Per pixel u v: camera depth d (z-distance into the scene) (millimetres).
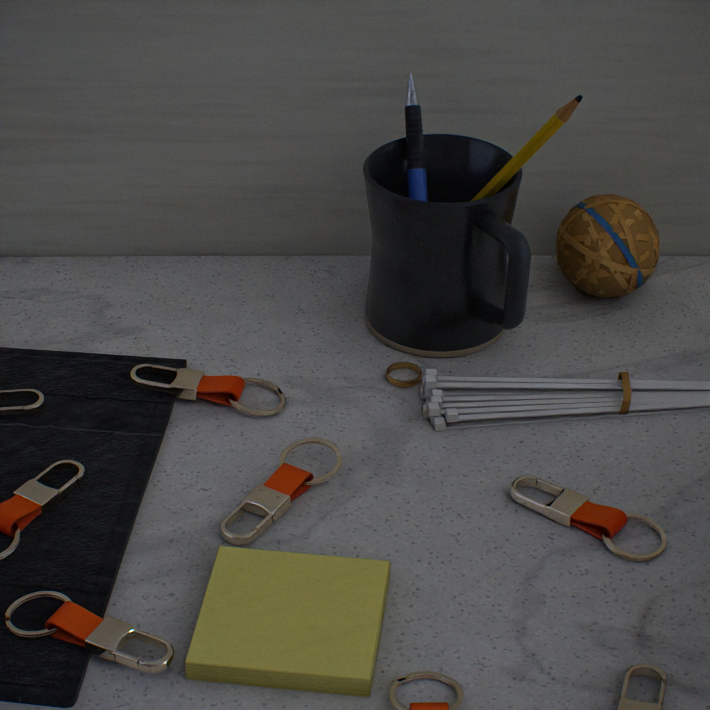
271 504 790
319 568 748
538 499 806
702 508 800
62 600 732
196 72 937
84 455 825
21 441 834
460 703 686
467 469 825
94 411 856
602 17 922
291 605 727
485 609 741
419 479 818
